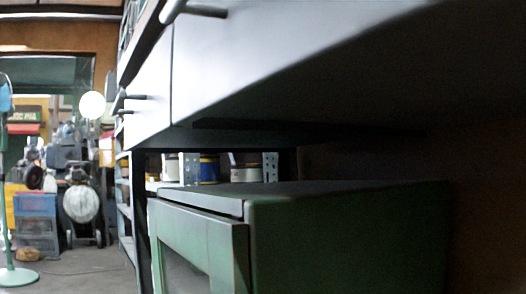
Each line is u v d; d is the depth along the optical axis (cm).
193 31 29.9
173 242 51.9
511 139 45.7
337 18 13.3
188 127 43.4
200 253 40.7
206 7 22.4
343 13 13.0
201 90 27.4
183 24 32.9
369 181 62.8
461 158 55.4
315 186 55.6
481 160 51.4
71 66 612.7
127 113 59.4
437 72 19.5
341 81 22.5
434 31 13.1
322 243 37.6
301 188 51.7
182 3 20.3
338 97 27.8
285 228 35.4
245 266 33.0
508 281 43.5
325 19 14.0
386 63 18.2
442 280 50.6
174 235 51.2
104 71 576.8
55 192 254.7
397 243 44.2
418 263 46.7
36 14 362.3
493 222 48.3
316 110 33.9
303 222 36.5
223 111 32.9
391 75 20.8
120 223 265.1
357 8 12.3
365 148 78.4
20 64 547.5
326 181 74.9
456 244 55.2
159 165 260.4
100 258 232.3
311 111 34.5
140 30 50.8
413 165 65.9
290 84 23.2
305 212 36.7
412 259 45.9
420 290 47.0
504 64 16.4
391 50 16.0
